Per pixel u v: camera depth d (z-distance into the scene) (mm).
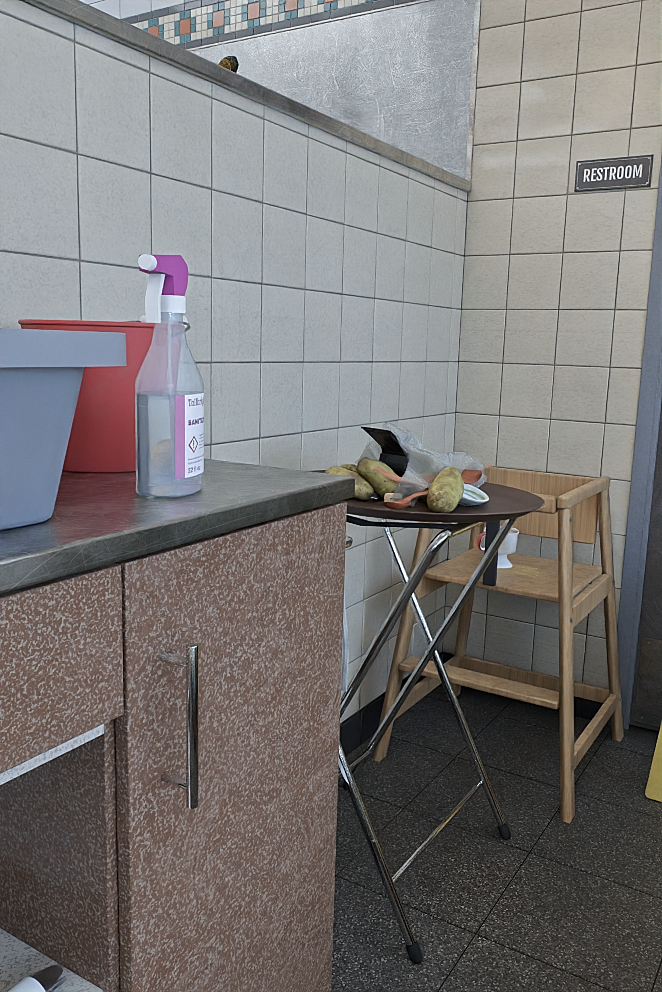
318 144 1767
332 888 1183
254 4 2733
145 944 846
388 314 2117
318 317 1845
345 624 1210
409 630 2135
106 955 833
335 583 1088
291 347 1771
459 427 2553
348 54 2579
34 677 685
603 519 2198
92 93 1252
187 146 1436
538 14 2265
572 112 2253
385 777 2094
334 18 2585
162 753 833
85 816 821
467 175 2427
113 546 736
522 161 2342
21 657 671
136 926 831
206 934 934
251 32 2753
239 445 1659
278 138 1648
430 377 2370
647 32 2130
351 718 2196
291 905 1089
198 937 922
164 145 1390
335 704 1126
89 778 809
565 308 2334
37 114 1176
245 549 911
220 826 933
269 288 1681
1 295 1161
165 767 840
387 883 1471
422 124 2483
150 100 1354
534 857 1781
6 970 866
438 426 2457
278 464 1782
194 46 2882
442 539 1364
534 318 2384
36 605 678
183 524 812
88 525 762
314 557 1035
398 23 2480
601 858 1784
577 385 2345
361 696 2240
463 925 1565
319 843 1134
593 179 2242
